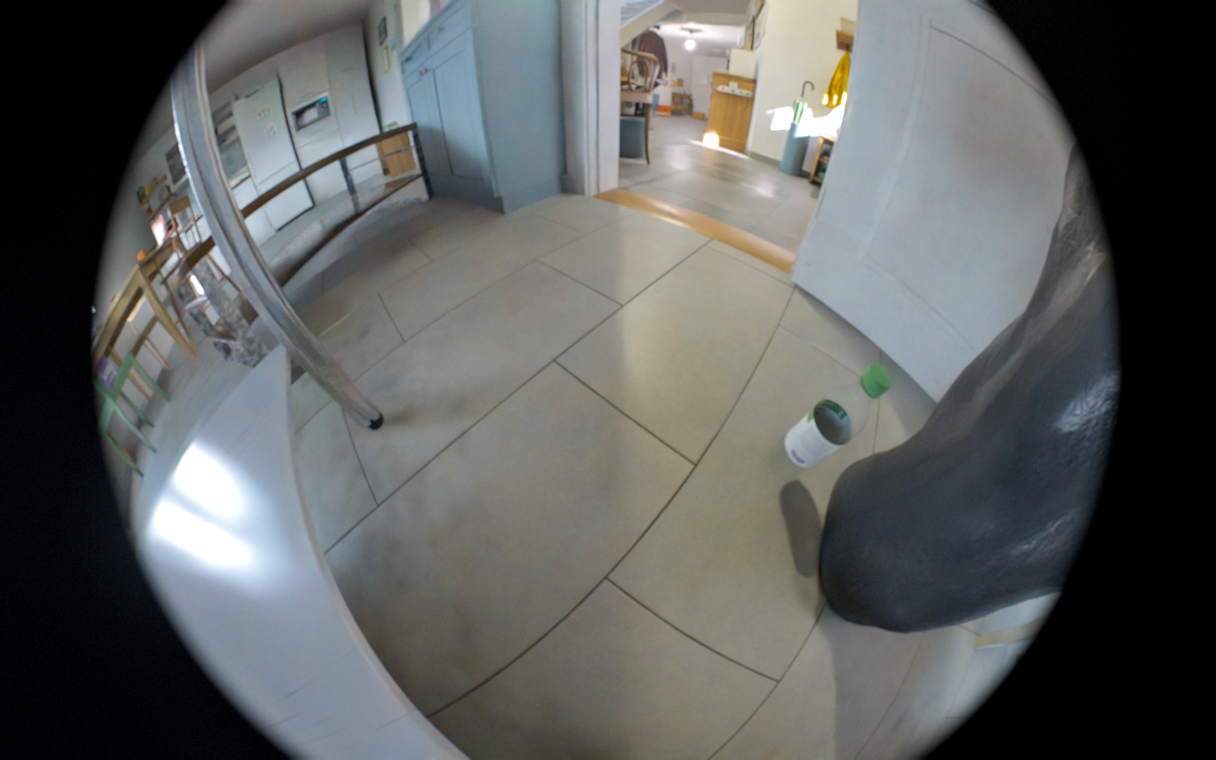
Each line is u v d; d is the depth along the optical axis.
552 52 0.660
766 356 0.521
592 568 0.293
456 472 0.369
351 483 0.330
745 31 2.308
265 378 0.190
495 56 0.551
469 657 0.195
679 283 0.672
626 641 0.228
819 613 0.213
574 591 0.272
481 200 1.031
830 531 0.266
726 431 0.419
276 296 0.189
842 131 0.394
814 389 0.466
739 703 0.146
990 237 0.178
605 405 0.453
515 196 0.963
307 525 0.110
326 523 0.272
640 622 0.245
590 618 0.249
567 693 0.175
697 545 0.309
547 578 0.282
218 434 0.124
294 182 0.431
